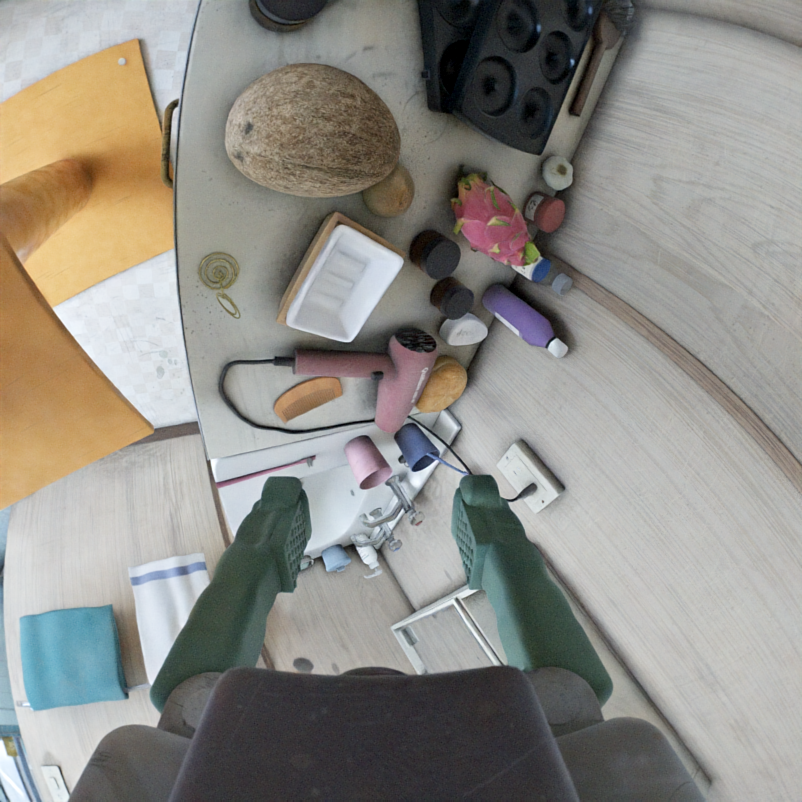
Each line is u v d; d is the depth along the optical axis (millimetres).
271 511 108
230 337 317
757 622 207
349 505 926
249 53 146
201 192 205
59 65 262
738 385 255
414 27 176
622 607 391
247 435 434
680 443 323
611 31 209
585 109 309
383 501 934
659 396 343
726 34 125
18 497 220
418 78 216
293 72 130
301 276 277
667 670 306
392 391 451
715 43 144
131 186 587
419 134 261
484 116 235
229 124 141
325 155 159
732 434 265
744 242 220
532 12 166
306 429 498
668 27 178
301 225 275
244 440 438
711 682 238
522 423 543
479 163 315
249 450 459
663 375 335
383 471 601
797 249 170
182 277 244
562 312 447
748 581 231
